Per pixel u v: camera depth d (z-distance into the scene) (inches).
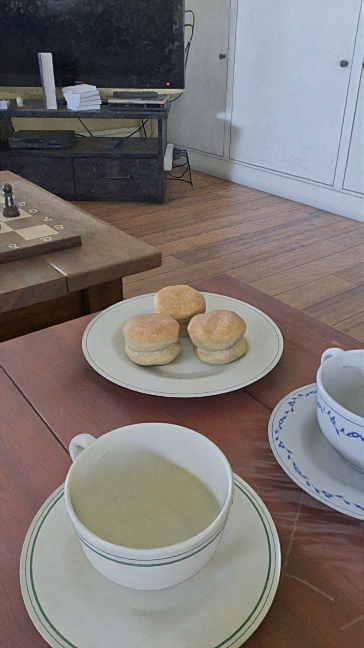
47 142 87.12
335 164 83.73
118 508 11.92
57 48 85.40
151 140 95.70
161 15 82.28
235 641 9.48
